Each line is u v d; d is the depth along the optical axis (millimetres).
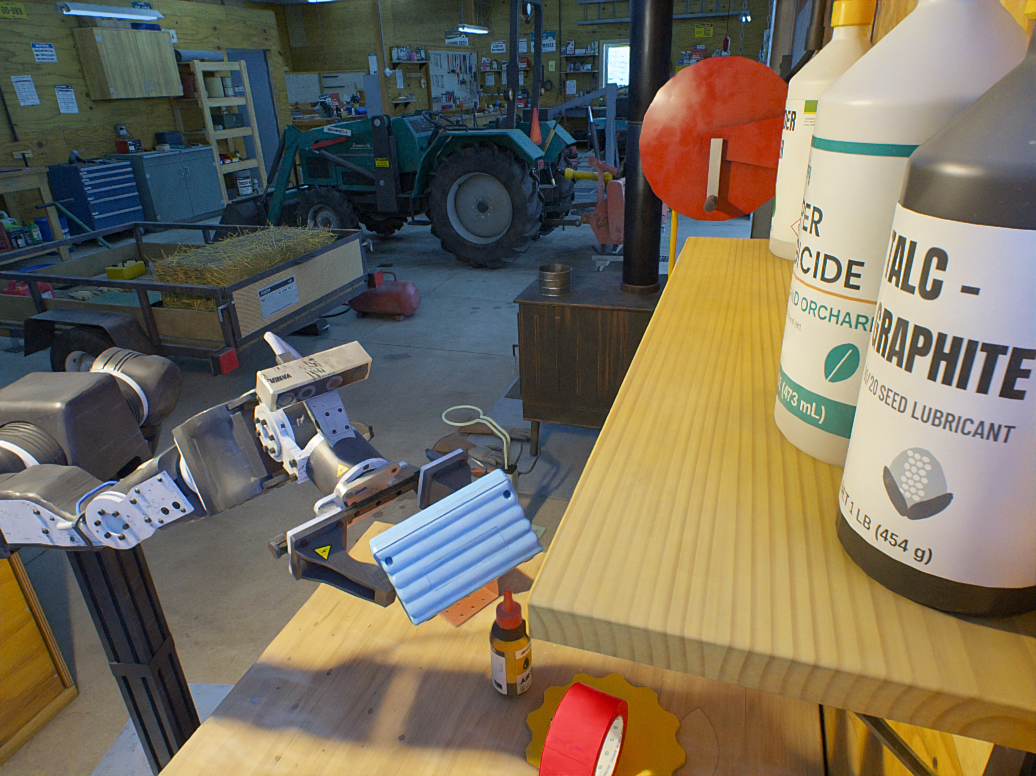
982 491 203
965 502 207
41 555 2508
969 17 246
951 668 206
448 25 15547
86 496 671
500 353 4175
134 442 902
